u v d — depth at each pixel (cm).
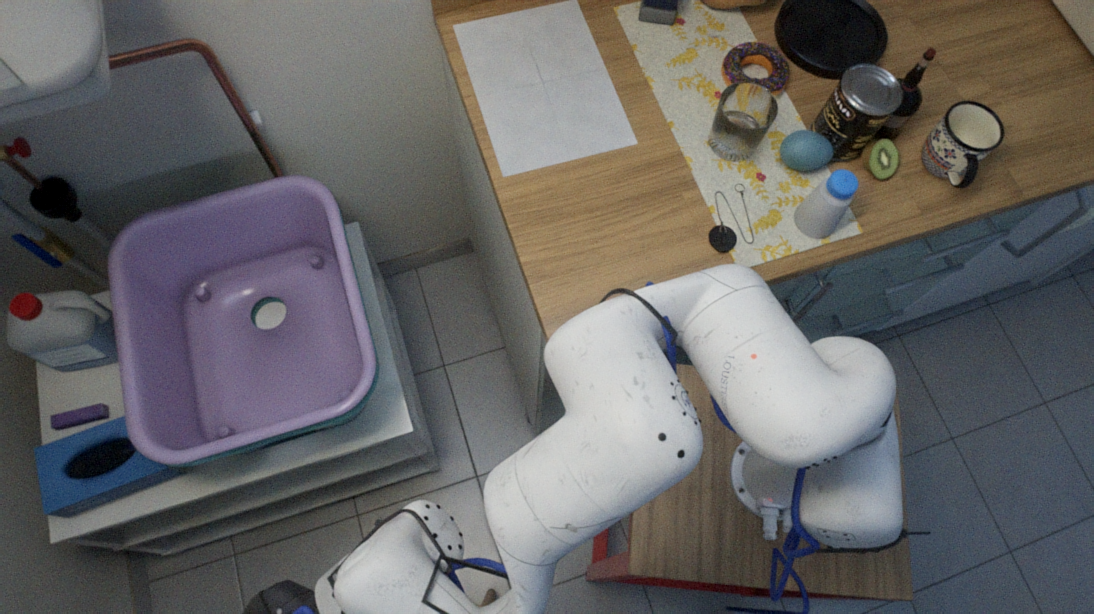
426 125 142.9
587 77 111.4
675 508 101.1
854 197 105.1
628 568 99.0
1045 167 108.5
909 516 176.1
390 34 118.0
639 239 101.1
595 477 48.5
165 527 143.6
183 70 110.4
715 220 102.4
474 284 195.4
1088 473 181.6
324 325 135.9
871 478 62.5
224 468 128.1
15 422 133.6
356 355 133.5
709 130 108.2
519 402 183.5
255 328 135.1
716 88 111.2
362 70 123.4
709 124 108.6
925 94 112.9
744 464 101.7
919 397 187.8
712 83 111.5
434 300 193.2
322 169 144.7
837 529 63.5
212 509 145.3
